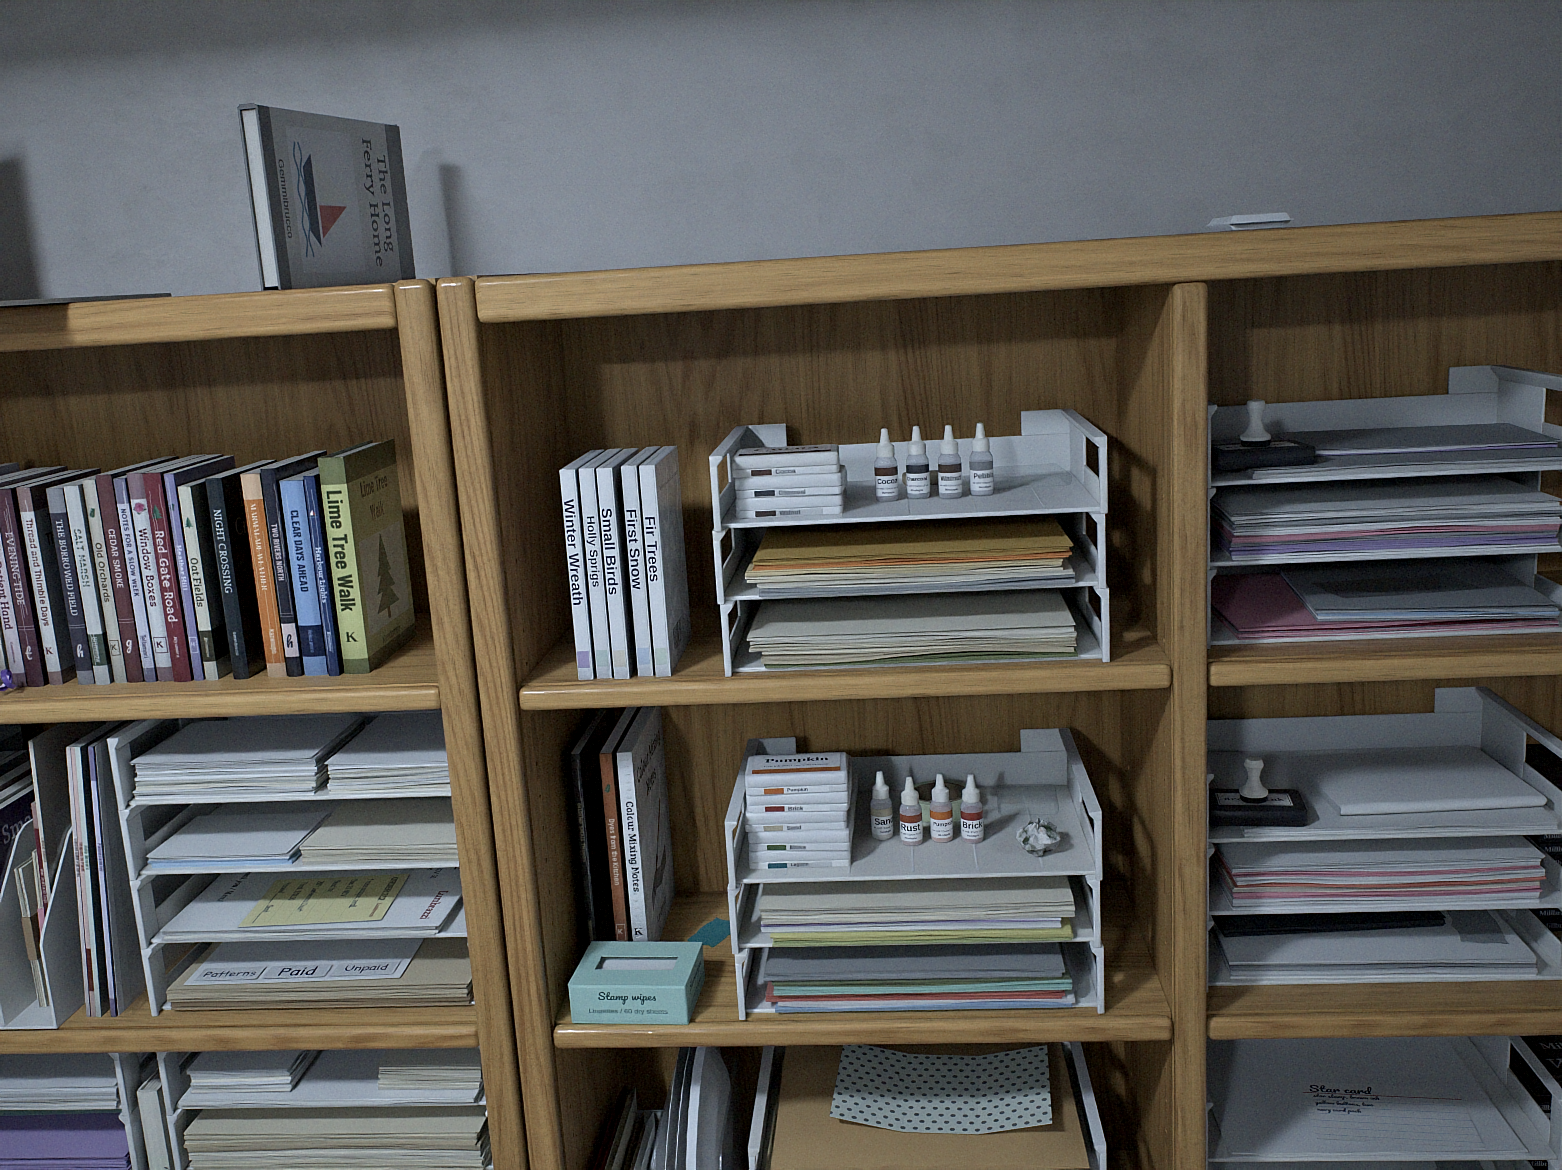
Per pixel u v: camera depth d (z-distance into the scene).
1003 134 1.457
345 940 1.492
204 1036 1.379
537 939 1.322
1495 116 1.418
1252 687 1.532
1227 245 1.146
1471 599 1.277
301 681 1.333
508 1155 1.368
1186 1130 1.312
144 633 1.353
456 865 1.369
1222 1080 1.514
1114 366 1.472
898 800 1.497
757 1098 1.453
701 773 1.601
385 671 1.350
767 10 1.449
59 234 1.554
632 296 1.191
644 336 1.503
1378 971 1.341
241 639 1.346
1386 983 1.339
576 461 1.307
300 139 1.238
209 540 1.350
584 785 1.430
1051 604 1.328
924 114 1.459
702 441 1.522
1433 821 1.315
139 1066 1.486
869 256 1.171
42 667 1.371
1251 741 1.526
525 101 1.486
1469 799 1.331
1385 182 1.438
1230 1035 1.296
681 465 1.529
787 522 1.254
